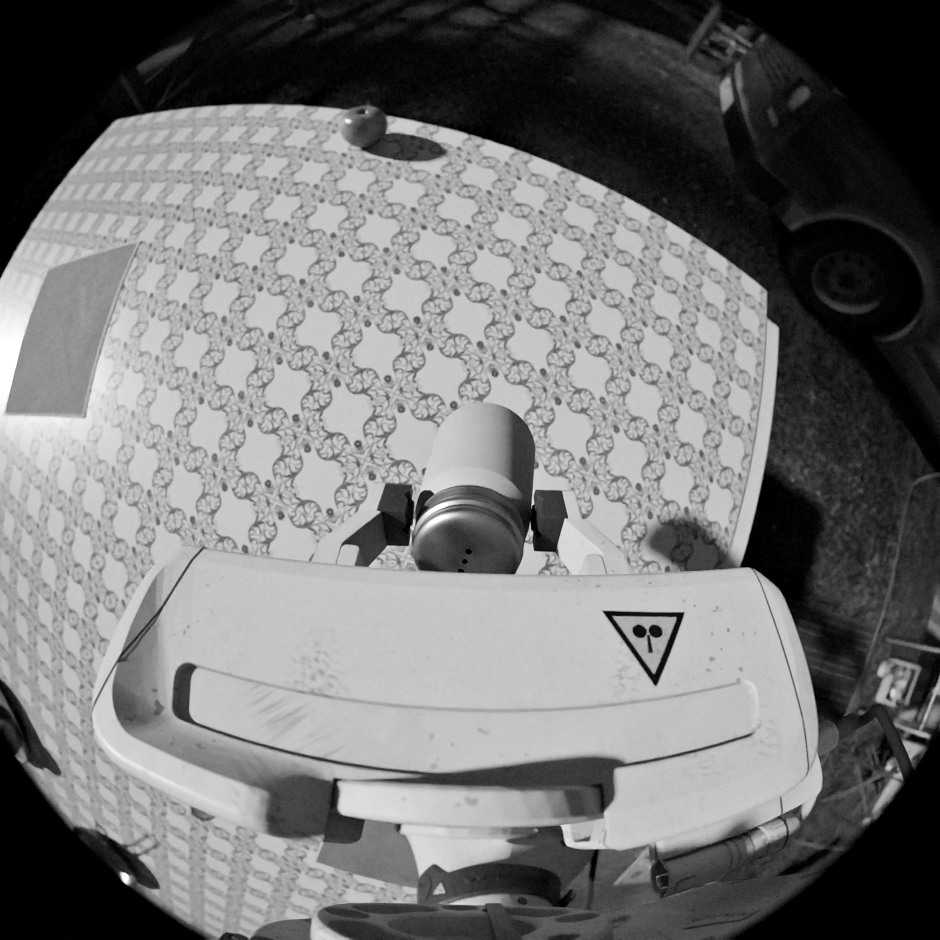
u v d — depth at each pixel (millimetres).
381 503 135
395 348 359
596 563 116
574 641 87
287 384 345
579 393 375
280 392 343
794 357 1323
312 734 68
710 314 406
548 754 68
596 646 86
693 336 399
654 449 380
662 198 1310
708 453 388
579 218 397
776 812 52
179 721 61
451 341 365
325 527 339
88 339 316
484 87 1280
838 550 1280
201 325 338
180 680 71
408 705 74
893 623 1340
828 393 1335
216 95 1134
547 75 1342
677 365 392
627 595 97
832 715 854
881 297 957
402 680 78
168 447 325
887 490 1374
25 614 271
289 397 344
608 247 397
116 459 315
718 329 406
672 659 82
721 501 386
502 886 187
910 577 1390
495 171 391
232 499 330
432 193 379
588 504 367
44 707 257
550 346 376
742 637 84
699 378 395
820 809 1185
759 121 832
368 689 76
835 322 1291
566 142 1284
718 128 1460
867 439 1372
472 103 1246
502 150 396
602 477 371
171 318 334
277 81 1176
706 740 66
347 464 345
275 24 1067
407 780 61
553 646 86
